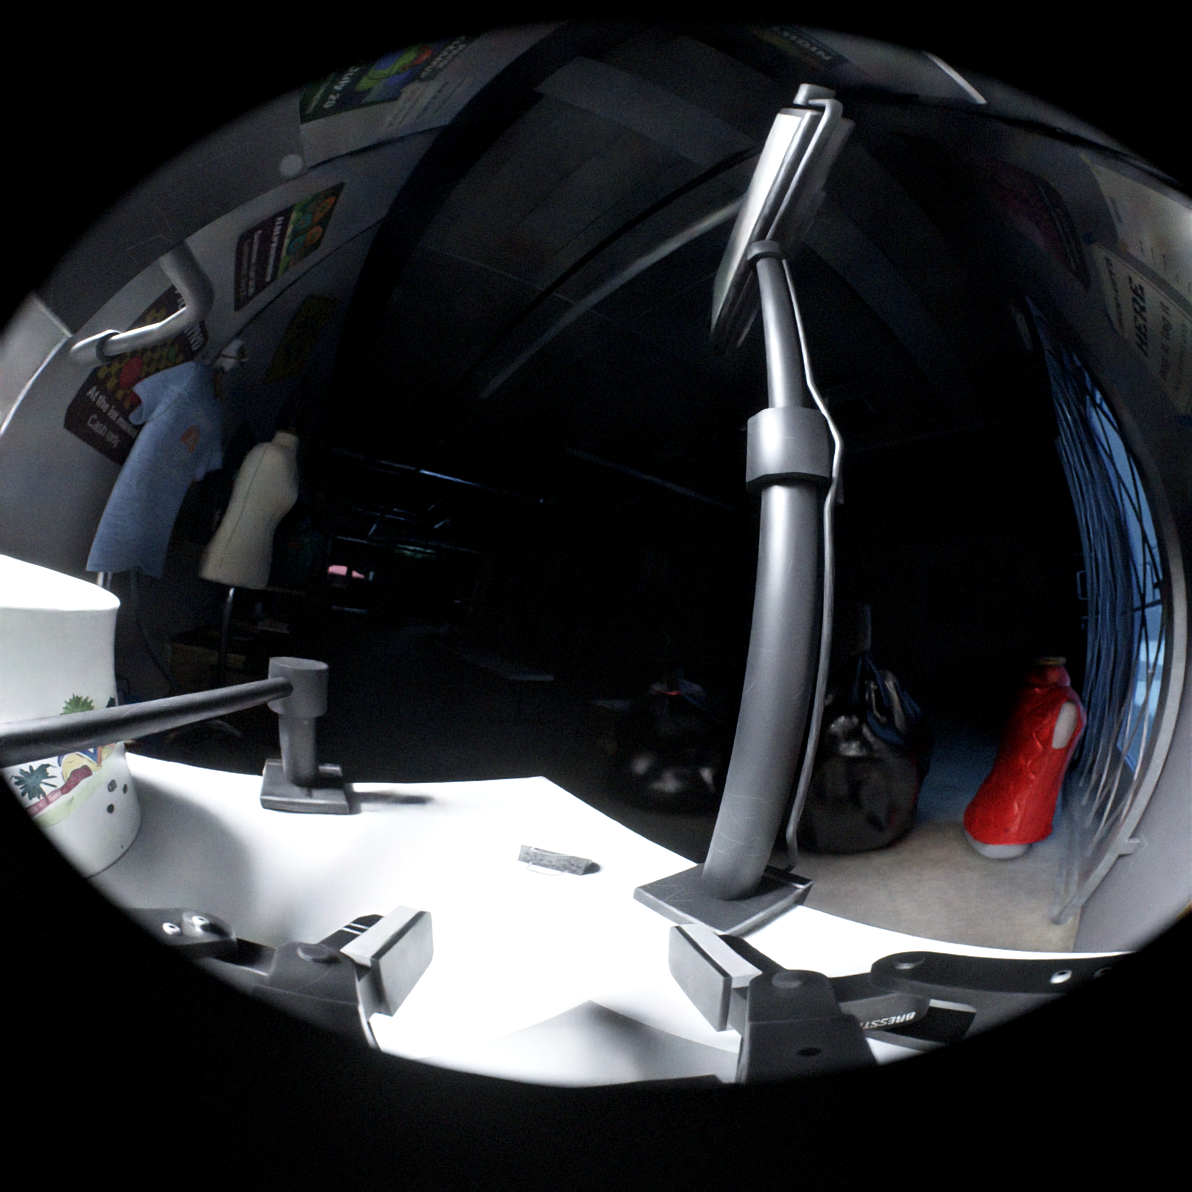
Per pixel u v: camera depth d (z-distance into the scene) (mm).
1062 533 2841
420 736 1653
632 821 1083
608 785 1310
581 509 7770
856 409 2946
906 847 787
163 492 561
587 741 2008
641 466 4946
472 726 2011
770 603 141
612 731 1876
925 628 4493
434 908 79
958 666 3978
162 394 407
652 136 888
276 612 2715
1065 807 746
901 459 5163
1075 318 561
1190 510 366
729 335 339
